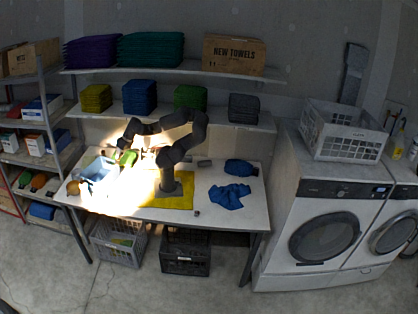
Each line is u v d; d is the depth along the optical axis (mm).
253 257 1743
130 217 1510
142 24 1535
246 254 2344
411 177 1303
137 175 1836
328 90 1724
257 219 1575
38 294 1573
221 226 1510
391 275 1986
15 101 1741
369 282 1966
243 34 1557
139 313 1707
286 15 1453
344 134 1272
